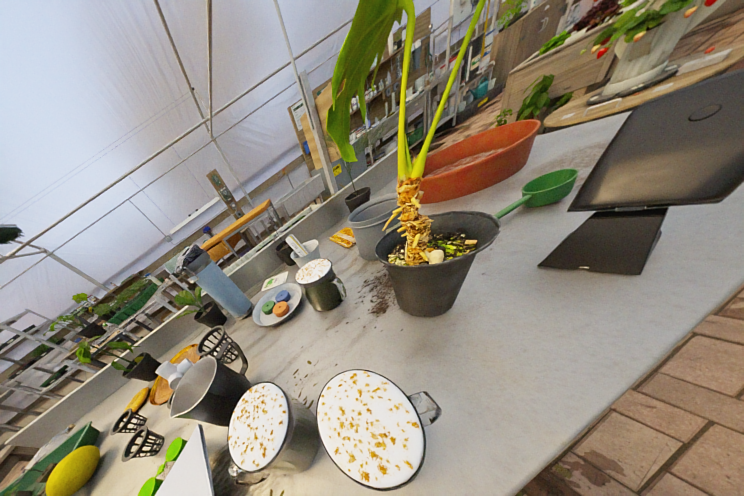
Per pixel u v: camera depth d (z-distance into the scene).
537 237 0.259
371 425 0.127
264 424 0.169
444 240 0.214
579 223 0.243
